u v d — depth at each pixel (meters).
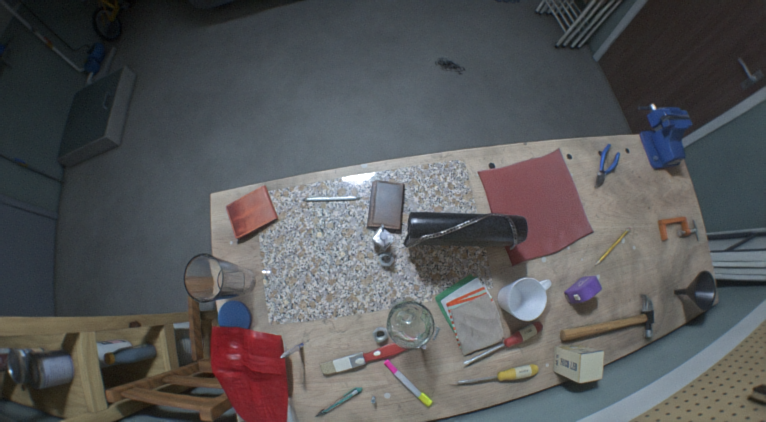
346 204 0.688
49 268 1.403
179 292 1.469
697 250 0.681
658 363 0.508
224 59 1.835
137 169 1.636
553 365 0.612
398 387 0.602
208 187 1.612
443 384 0.605
